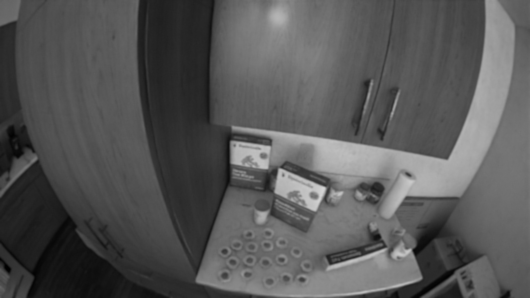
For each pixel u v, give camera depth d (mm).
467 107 431
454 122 471
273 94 504
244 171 926
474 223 836
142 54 210
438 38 345
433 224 1161
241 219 808
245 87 499
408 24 350
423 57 389
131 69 209
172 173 369
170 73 298
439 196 1086
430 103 457
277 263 623
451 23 302
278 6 381
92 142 283
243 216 824
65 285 651
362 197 950
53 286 545
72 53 185
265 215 760
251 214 840
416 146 541
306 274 585
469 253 773
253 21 406
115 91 226
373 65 432
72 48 180
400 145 546
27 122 278
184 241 457
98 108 242
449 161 918
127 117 249
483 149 826
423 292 953
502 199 583
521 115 418
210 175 663
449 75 394
